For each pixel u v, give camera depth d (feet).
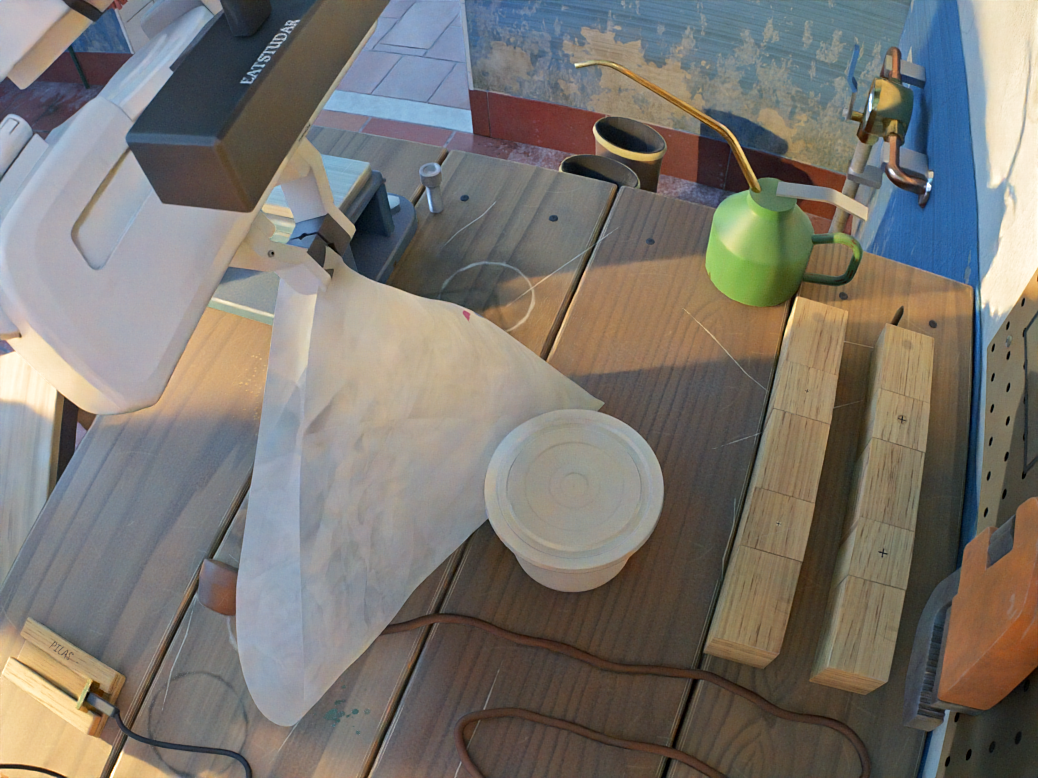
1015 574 0.886
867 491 1.572
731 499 1.720
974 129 2.344
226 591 1.532
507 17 5.467
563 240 2.133
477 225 2.173
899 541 1.508
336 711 1.495
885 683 1.479
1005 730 0.975
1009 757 0.925
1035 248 1.603
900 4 4.234
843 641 1.407
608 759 1.435
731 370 1.897
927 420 1.654
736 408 1.841
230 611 1.547
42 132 7.187
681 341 1.945
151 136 0.536
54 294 0.637
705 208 2.184
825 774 1.389
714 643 1.465
